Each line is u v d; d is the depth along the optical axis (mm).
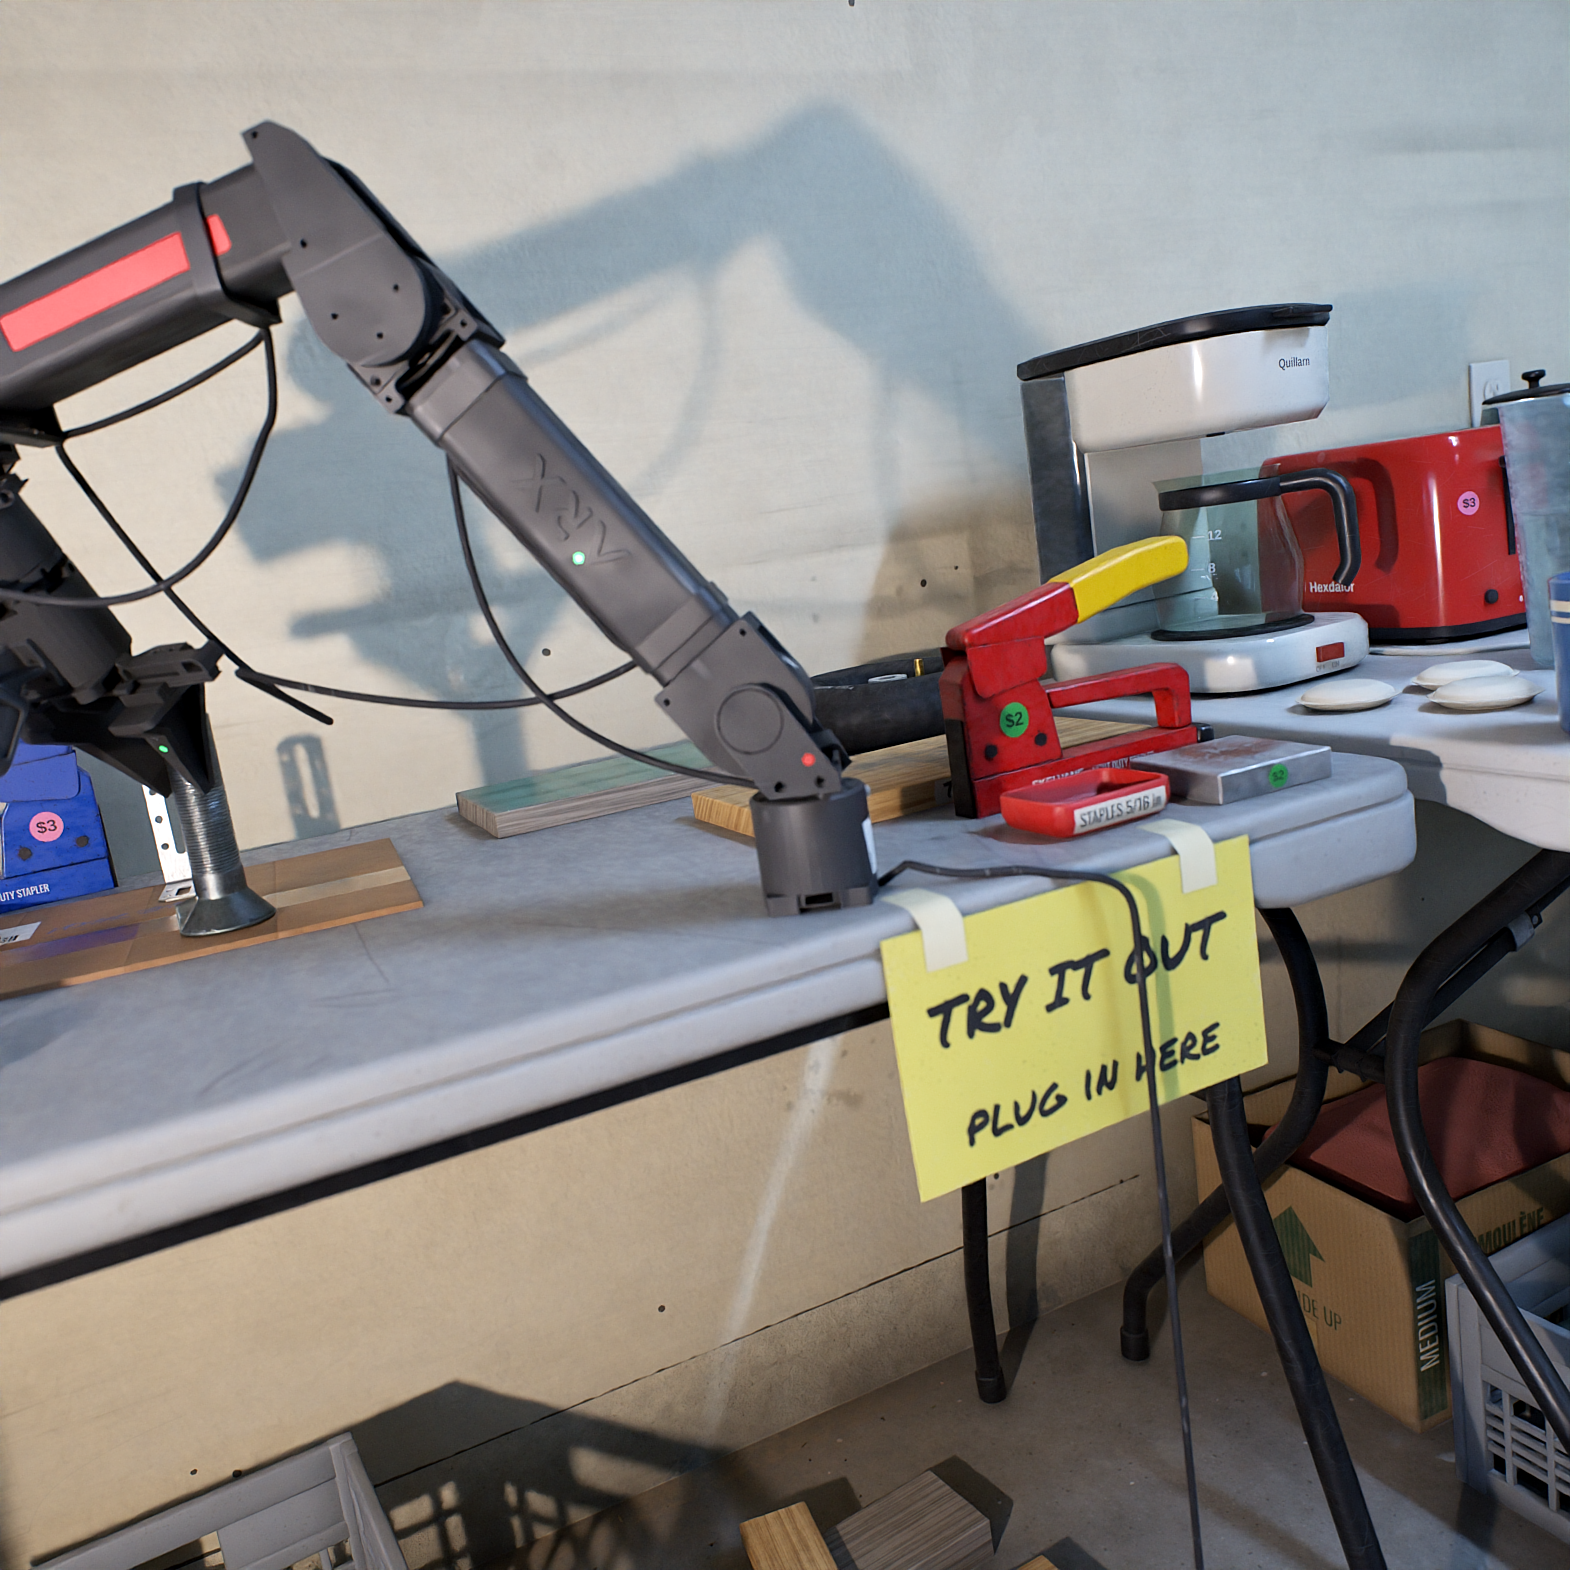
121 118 1063
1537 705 939
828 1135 1437
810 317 1328
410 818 1145
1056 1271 1589
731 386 1301
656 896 775
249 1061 597
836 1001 658
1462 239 1688
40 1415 1138
